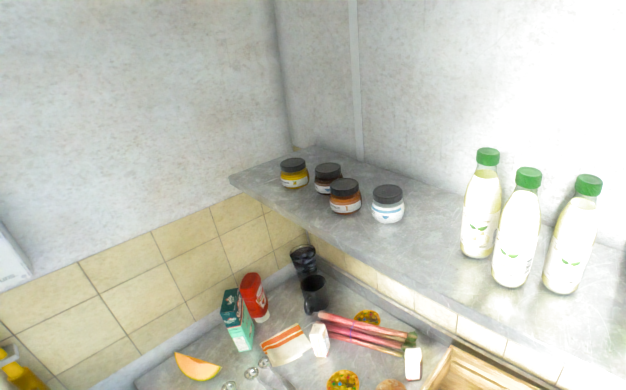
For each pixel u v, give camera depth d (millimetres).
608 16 436
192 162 770
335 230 576
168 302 800
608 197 536
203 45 712
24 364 567
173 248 779
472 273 494
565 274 435
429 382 723
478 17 542
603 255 539
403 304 1002
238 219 922
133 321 734
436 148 702
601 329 402
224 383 770
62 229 578
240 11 758
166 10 628
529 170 411
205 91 748
